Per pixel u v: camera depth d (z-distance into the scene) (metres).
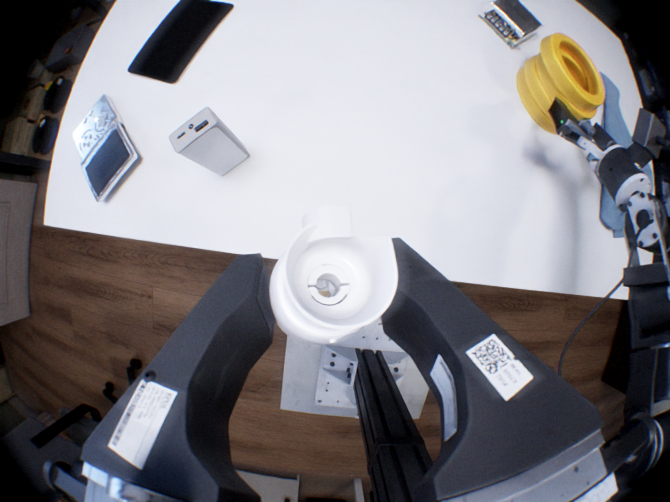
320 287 0.098
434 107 0.304
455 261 0.322
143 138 0.293
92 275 1.025
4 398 0.889
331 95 0.299
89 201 0.297
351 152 0.307
